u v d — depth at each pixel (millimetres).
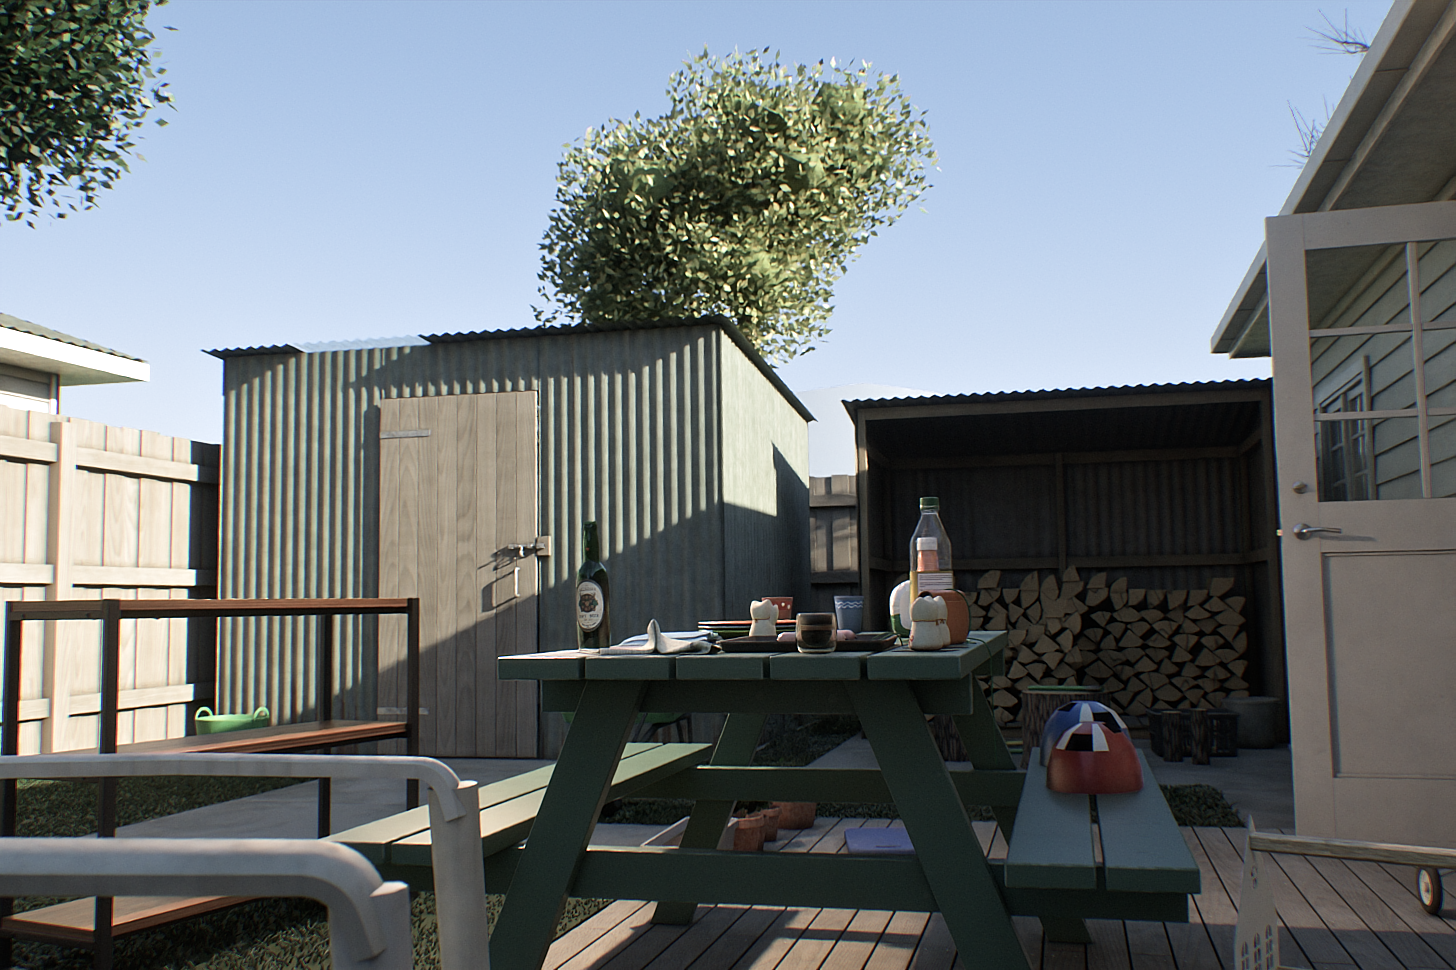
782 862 2123
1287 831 4504
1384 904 3423
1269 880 3731
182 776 6373
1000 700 7709
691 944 3126
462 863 1240
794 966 2924
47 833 4845
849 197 11541
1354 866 3909
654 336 6975
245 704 7398
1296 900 3482
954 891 2018
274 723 7337
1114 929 3207
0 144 8162
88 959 3071
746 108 11247
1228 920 3281
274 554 7419
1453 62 4064
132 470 7094
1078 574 8626
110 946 2765
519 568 7019
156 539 7349
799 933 3216
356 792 5808
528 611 6993
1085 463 8669
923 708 2089
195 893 758
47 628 6495
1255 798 5247
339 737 3424
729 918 3378
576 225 11604
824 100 11131
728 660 1987
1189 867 1812
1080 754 2534
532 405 7082
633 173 11209
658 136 11145
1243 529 8319
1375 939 3078
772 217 11583
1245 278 7264
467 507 7127
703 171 11021
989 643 2592
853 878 2094
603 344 7040
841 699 2121
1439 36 3863
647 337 6992
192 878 756
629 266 11818
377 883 802
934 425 8231
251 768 1229
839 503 10332
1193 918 3305
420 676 7114
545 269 11731
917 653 1993
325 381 7429
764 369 7845
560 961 2993
